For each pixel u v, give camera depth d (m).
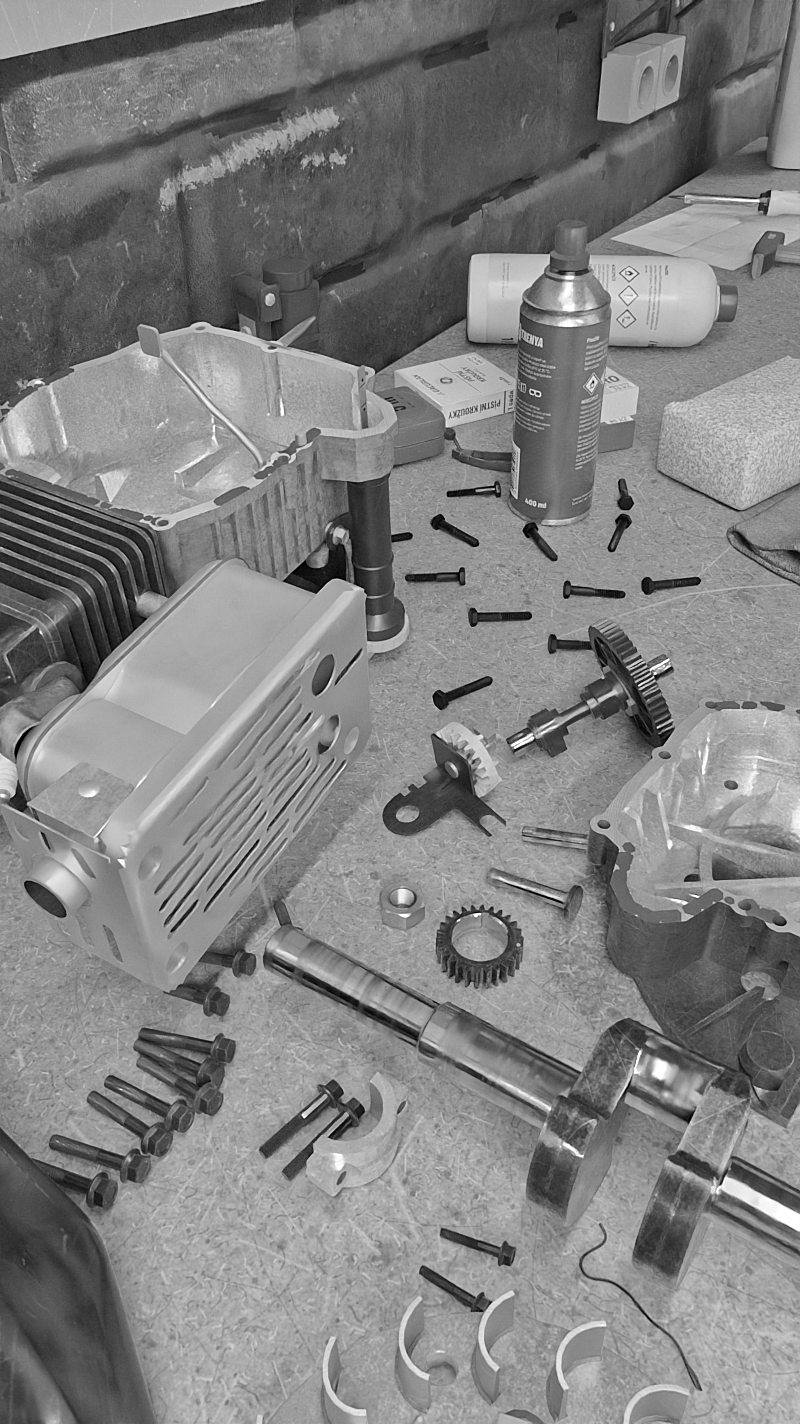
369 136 1.010
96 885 0.460
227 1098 0.505
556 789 0.655
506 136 1.198
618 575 0.826
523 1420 0.365
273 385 0.703
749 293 1.258
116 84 0.765
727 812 0.613
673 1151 0.483
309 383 0.693
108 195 0.794
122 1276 0.446
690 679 0.732
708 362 1.114
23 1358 0.349
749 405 0.898
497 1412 0.392
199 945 0.513
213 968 0.560
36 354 0.786
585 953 0.564
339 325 1.070
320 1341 0.426
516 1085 0.452
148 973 0.494
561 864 0.610
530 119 1.230
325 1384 0.377
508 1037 0.466
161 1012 0.540
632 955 0.539
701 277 1.082
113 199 0.798
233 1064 0.518
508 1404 0.394
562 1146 0.415
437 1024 0.470
